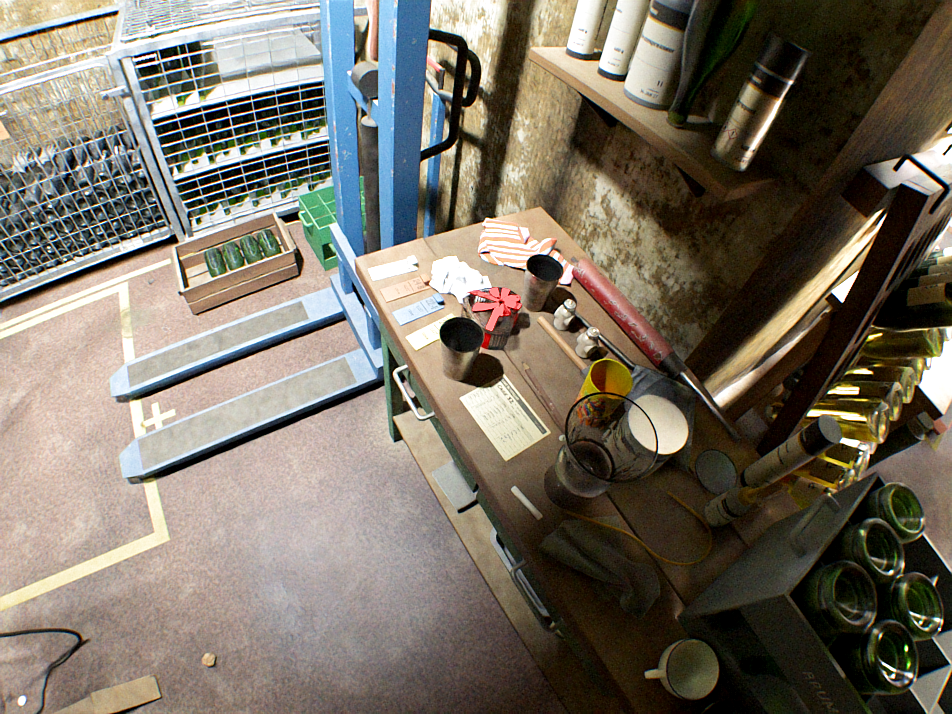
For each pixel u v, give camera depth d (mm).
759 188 627
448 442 948
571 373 923
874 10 430
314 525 1496
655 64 630
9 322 1690
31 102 1788
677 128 664
